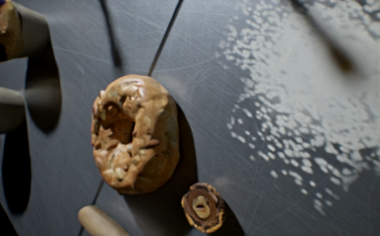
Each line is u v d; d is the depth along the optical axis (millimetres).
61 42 367
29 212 412
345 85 193
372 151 186
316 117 203
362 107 188
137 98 257
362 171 189
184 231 266
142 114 253
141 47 293
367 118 186
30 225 411
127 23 304
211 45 249
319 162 202
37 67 398
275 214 220
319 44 202
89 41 337
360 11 189
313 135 205
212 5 248
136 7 296
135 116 262
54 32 375
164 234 279
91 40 335
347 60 192
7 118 397
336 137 196
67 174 362
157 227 283
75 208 354
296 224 212
